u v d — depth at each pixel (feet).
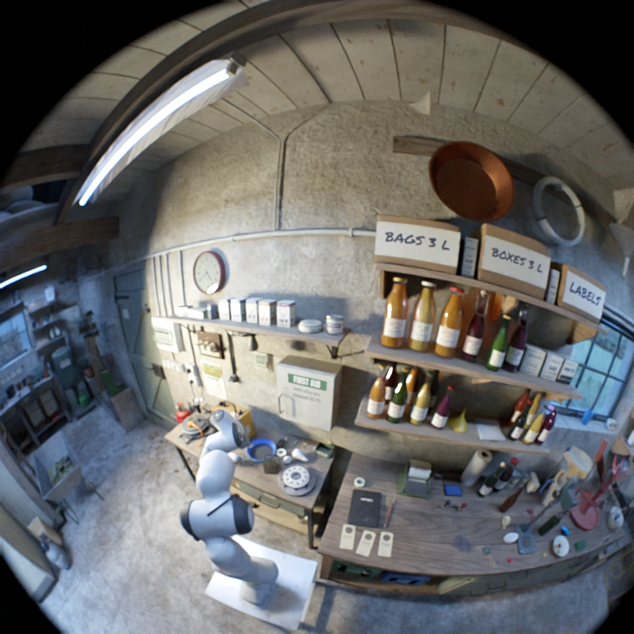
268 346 3.929
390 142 1.946
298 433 4.635
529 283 1.621
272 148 2.372
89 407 7.379
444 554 2.283
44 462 2.714
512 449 2.385
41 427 4.378
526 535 2.097
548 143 0.934
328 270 3.041
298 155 2.357
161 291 4.219
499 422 2.925
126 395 6.937
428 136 1.733
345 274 2.992
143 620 1.447
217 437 2.624
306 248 2.991
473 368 2.268
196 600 2.628
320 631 2.494
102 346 7.398
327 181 2.461
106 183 1.469
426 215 2.300
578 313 1.445
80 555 1.898
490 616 2.000
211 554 1.290
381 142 1.980
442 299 2.701
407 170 2.088
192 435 4.130
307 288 3.254
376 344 2.734
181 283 3.933
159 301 4.487
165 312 4.476
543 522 2.198
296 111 1.960
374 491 3.476
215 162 2.658
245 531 1.488
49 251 2.034
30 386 3.796
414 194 2.220
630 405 1.662
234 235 3.167
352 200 2.502
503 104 0.784
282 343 3.806
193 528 1.357
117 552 2.795
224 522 1.437
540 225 1.711
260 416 4.810
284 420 4.601
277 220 2.917
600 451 1.266
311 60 0.842
